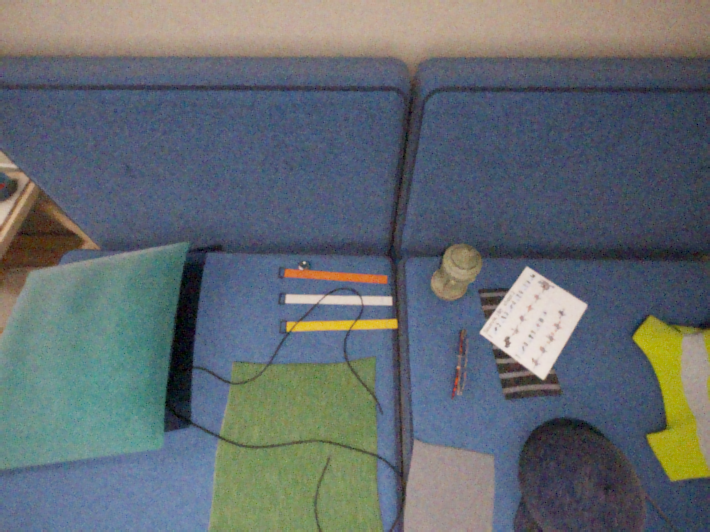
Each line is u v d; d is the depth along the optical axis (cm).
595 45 59.4
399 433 64.6
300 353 69.8
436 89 55.4
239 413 64.6
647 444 61.3
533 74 55.6
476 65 57.7
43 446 54.6
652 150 62.8
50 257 114.5
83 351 57.0
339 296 75.3
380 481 59.3
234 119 60.2
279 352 69.9
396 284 84.4
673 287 75.3
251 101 57.4
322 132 61.8
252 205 77.8
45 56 62.4
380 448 61.7
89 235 89.4
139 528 56.8
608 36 58.0
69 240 117.5
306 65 58.4
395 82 55.6
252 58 60.2
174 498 58.6
